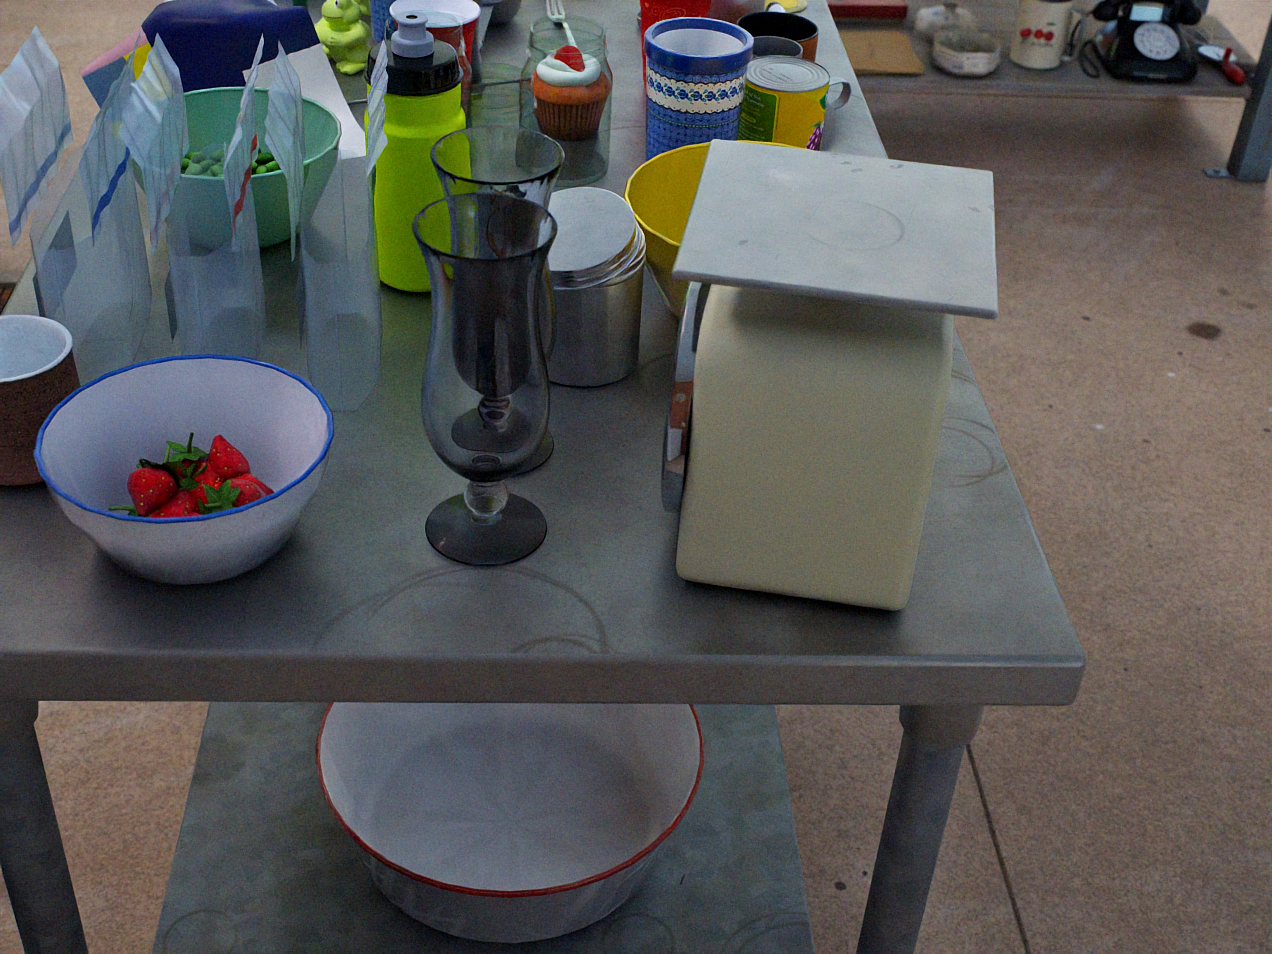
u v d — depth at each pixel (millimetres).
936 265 858
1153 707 2205
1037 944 1875
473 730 1750
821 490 914
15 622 918
